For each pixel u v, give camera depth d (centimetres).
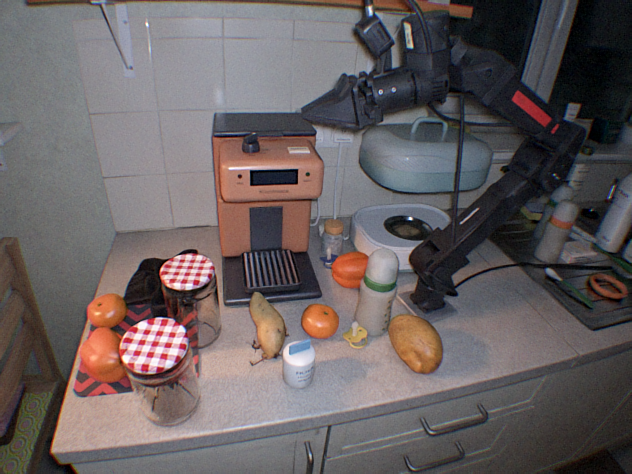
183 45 75.2
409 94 49.4
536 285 85.6
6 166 79.2
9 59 68.2
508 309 77.9
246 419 54.1
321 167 62.7
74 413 52.1
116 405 54.1
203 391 57.6
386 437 69.2
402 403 59.5
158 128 83.2
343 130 88.4
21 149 78.2
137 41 72.5
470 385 61.9
